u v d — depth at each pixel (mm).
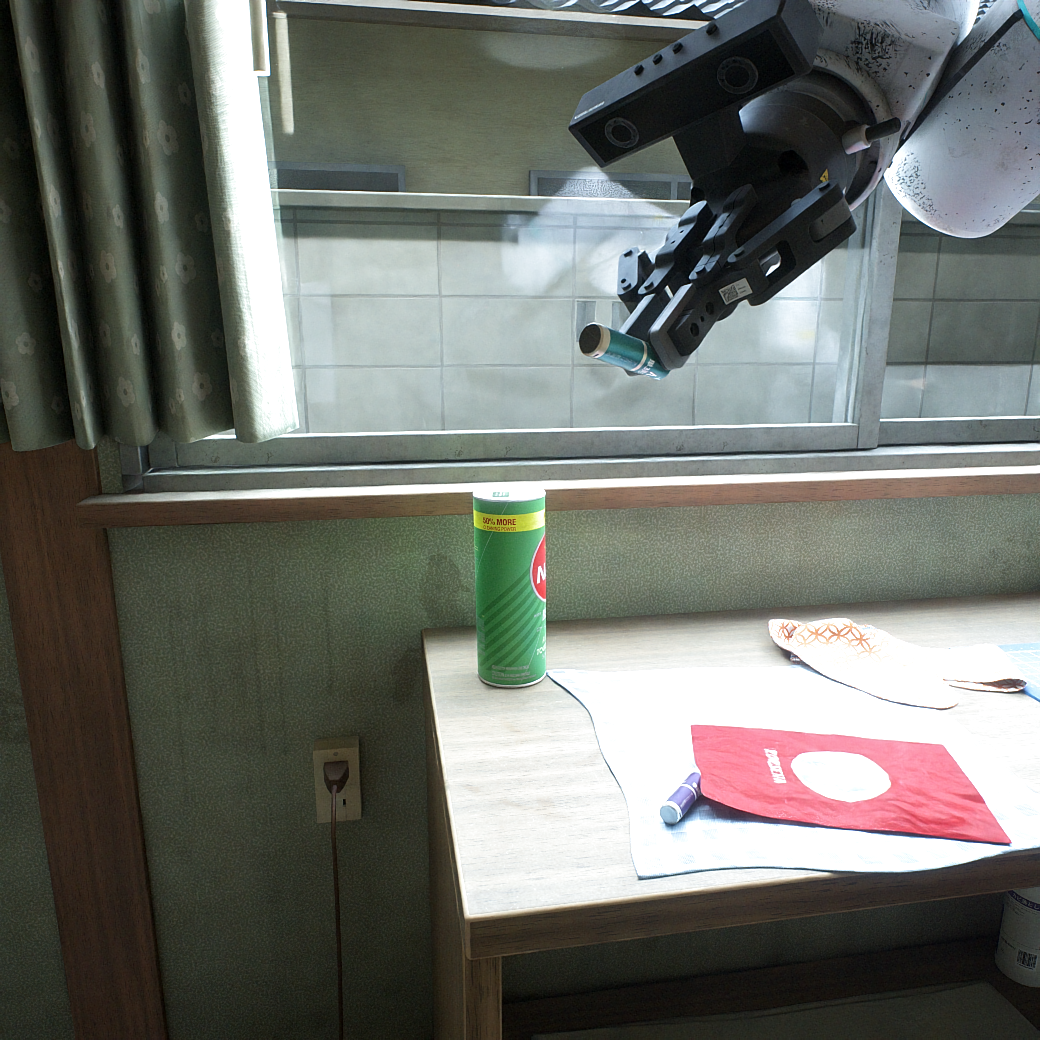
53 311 740
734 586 954
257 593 859
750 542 944
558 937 455
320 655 887
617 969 1053
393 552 874
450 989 599
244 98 707
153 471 827
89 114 655
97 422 763
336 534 859
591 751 619
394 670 906
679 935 1057
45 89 664
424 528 874
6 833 873
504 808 545
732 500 873
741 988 1039
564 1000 1021
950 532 987
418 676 912
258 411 762
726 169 409
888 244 910
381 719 917
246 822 918
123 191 702
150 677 861
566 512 897
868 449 982
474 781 578
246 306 731
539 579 720
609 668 774
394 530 869
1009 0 429
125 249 702
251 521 792
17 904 894
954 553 994
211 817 909
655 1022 987
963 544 994
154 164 682
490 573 710
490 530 700
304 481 837
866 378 943
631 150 410
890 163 451
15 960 909
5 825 871
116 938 910
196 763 891
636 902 459
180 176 725
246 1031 980
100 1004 926
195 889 926
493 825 526
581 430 901
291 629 875
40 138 646
